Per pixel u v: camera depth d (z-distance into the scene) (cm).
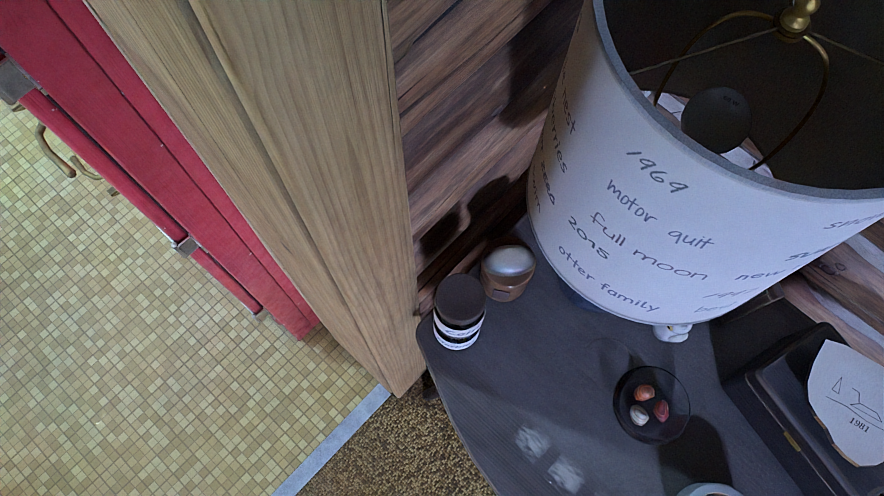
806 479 87.5
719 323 98.2
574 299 98.3
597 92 45.8
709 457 92.5
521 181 118.3
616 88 42.9
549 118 60.8
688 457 92.5
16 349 161.0
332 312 99.1
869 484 80.6
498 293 95.3
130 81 63.9
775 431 88.0
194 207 87.1
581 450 92.7
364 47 37.9
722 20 48.7
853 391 80.0
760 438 93.4
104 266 168.2
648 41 69.3
